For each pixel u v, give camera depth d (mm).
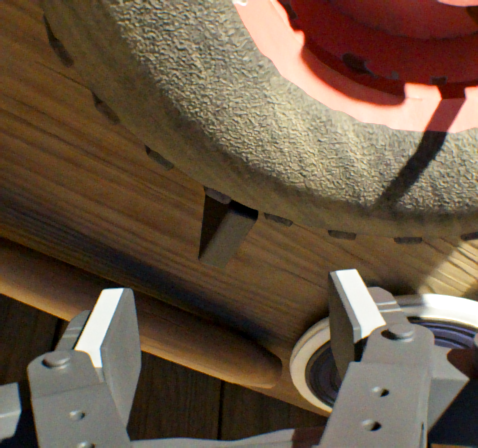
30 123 315
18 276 345
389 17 219
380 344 124
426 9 216
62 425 96
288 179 225
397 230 249
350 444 86
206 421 545
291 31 199
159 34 188
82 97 303
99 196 349
